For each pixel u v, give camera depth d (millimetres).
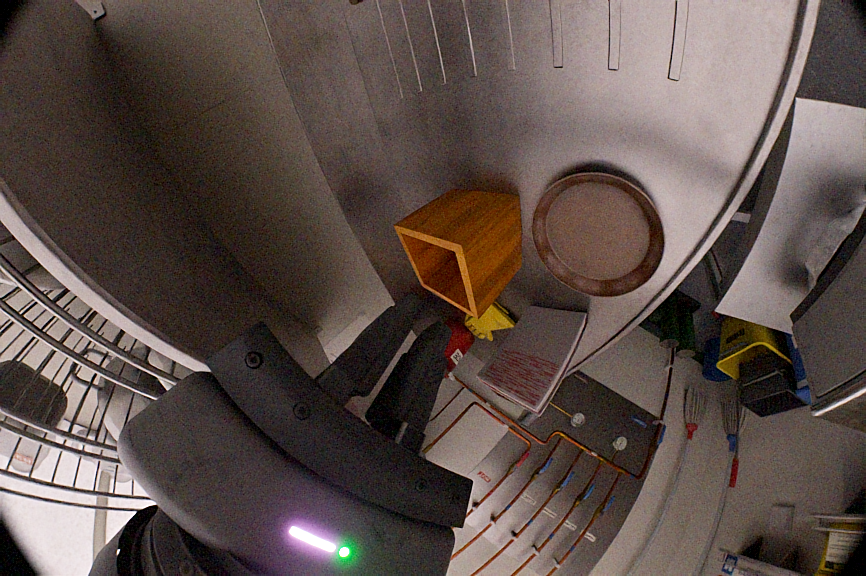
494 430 727
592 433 566
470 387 908
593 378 754
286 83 179
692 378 469
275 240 319
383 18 139
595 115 113
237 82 124
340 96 260
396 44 172
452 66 166
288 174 283
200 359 83
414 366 83
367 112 318
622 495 296
